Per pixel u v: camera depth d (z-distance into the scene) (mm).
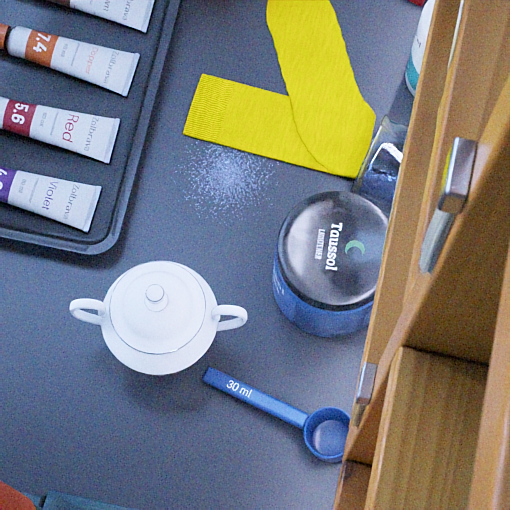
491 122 278
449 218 315
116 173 1079
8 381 1018
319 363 1027
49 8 1134
